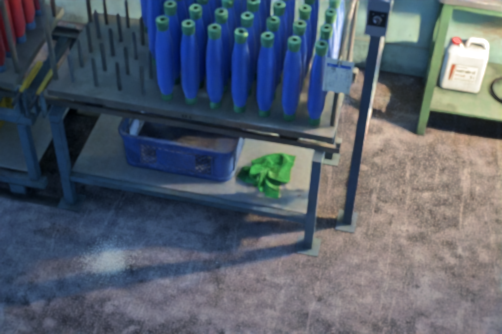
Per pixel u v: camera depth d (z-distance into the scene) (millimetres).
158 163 3731
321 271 3651
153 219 3833
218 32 3111
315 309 3515
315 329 3448
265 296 3555
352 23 3444
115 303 3515
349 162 4107
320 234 3793
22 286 3565
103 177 3744
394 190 3986
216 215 3857
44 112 3481
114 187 3732
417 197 3958
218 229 3800
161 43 3190
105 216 3839
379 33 2995
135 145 3679
